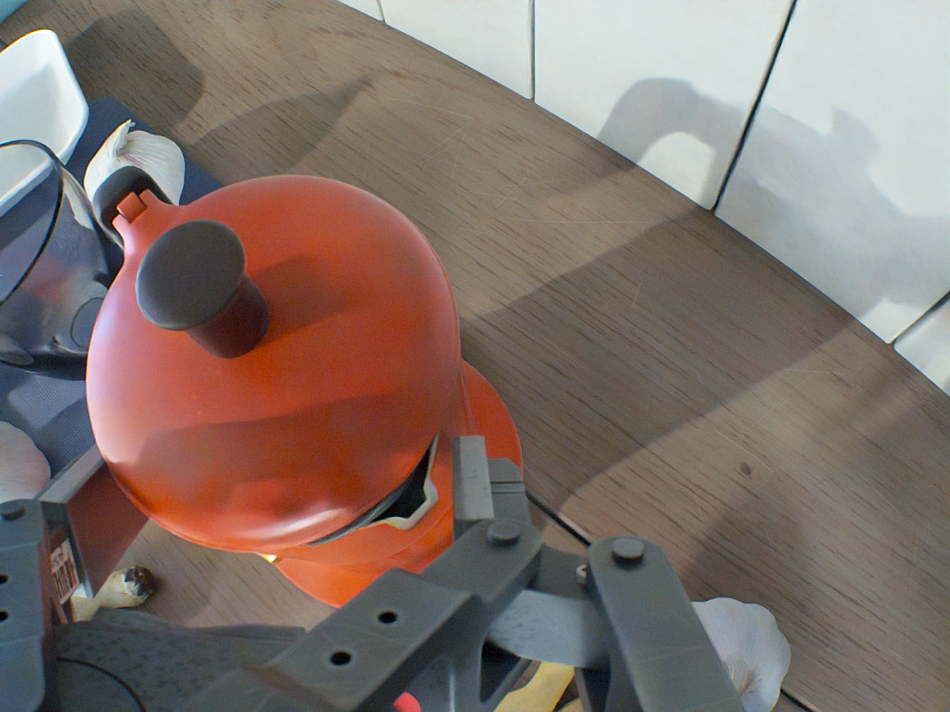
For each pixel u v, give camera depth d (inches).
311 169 12.38
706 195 11.14
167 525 4.75
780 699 8.42
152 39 14.41
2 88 14.02
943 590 8.67
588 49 10.27
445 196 11.91
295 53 13.61
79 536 4.42
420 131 12.49
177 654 2.95
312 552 5.45
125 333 5.05
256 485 4.58
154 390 4.80
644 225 11.41
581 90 11.28
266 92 13.25
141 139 11.02
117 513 5.10
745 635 7.47
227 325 4.32
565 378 10.54
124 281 5.33
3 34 15.57
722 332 10.60
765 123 8.82
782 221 10.18
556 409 10.37
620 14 9.13
